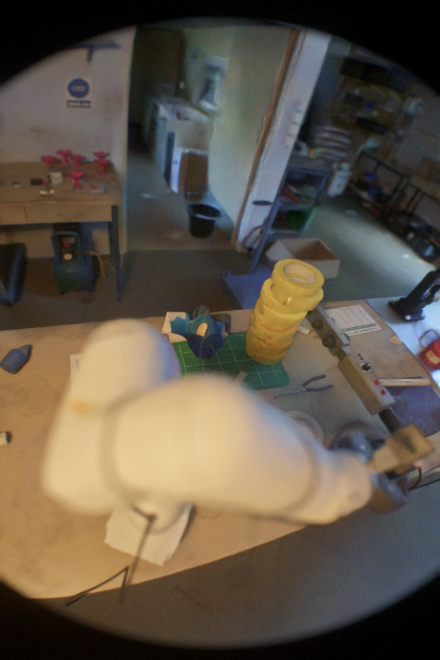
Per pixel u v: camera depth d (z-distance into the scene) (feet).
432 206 12.800
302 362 2.941
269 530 1.857
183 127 9.884
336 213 13.392
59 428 0.652
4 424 1.993
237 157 8.214
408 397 2.876
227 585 3.590
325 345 2.695
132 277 7.546
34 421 2.058
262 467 0.526
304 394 2.678
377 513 4.588
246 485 0.516
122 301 6.881
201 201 11.445
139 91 14.111
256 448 0.507
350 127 16.254
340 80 14.342
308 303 2.176
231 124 8.239
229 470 0.475
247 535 1.815
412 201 13.617
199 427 0.481
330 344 2.652
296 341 3.130
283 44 5.377
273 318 2.332
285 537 4.147
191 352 2.752
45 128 5.176
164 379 0.825
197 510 1.873
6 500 1.670
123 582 1.374
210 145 10.684
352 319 3.565
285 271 2.355
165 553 1.479
